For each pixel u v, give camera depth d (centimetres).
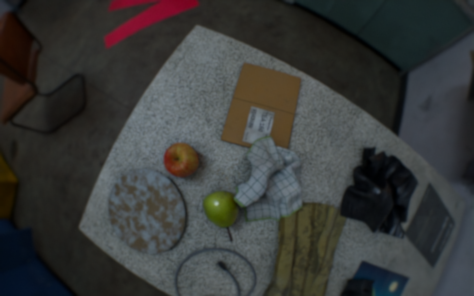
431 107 88.6
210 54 46.6
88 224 38.9
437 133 78.0
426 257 41.2
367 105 127.8
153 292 101.8
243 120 43.8
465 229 41.6
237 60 46.7
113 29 127.4
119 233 38.2
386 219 37.7
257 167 36.0
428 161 78.9
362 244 41.7
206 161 42.9
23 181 104.3
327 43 133.6
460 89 65.3
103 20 128.8
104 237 38.8
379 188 36.4
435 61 91.9
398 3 80.4
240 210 41.8
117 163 41.6
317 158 44.2
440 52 87.0
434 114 84.4
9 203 92.9
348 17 116.9
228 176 42.7
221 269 39.6
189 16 131.2
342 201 42.8
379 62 135.0
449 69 76.4
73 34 125.9
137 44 125.7
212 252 40.1
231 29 130.6
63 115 114.9
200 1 134.2
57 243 100.3
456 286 32.8
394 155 41.9
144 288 101.8
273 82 45.6
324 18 135.4
